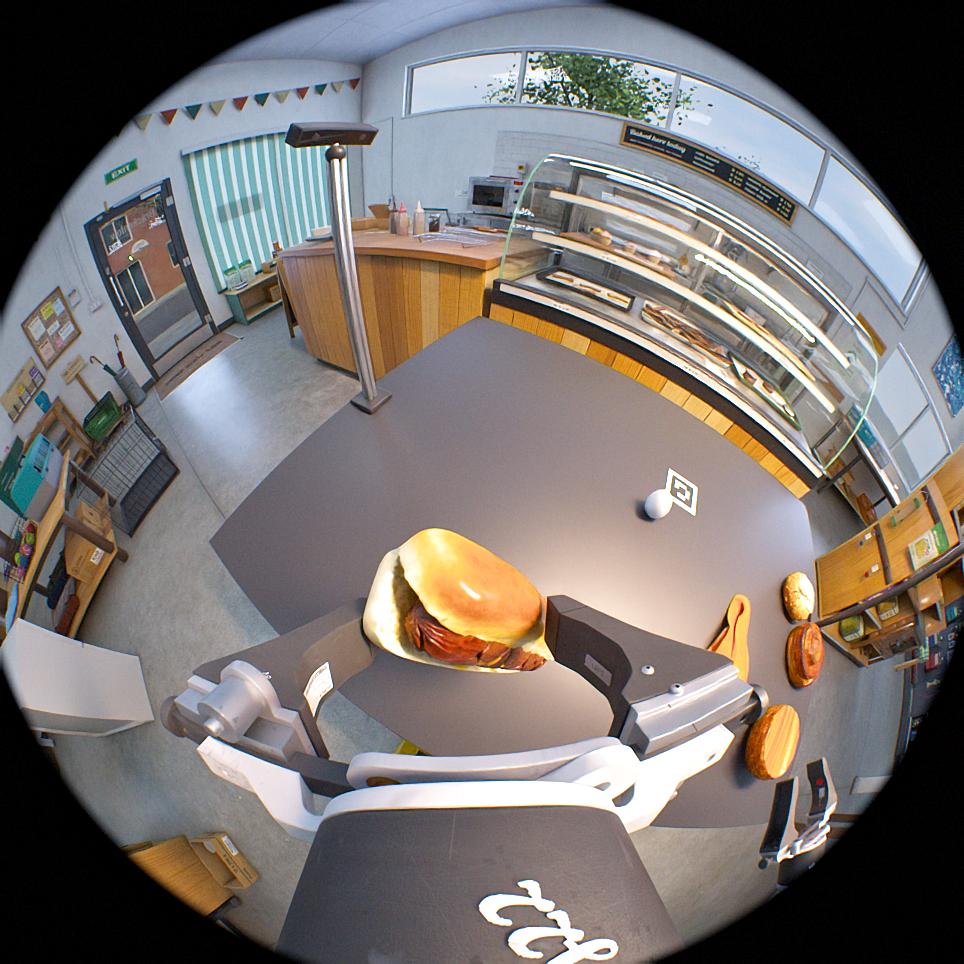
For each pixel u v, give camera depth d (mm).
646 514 434
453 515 407
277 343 2003
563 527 410
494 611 100
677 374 697
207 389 1655
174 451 1298
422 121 1444
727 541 415
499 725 262
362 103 1189
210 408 1531
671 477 484
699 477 494
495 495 430
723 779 176
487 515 411
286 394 1615
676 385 727
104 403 1079
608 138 1091
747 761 169
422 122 1458
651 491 461
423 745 241
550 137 1310
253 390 1638
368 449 459
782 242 884
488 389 565
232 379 1718
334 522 384
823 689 640
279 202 1742
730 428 691
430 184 2227
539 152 1504
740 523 440
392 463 447
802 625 282
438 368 594
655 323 809
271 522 372
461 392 553
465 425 504
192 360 1933
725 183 844
